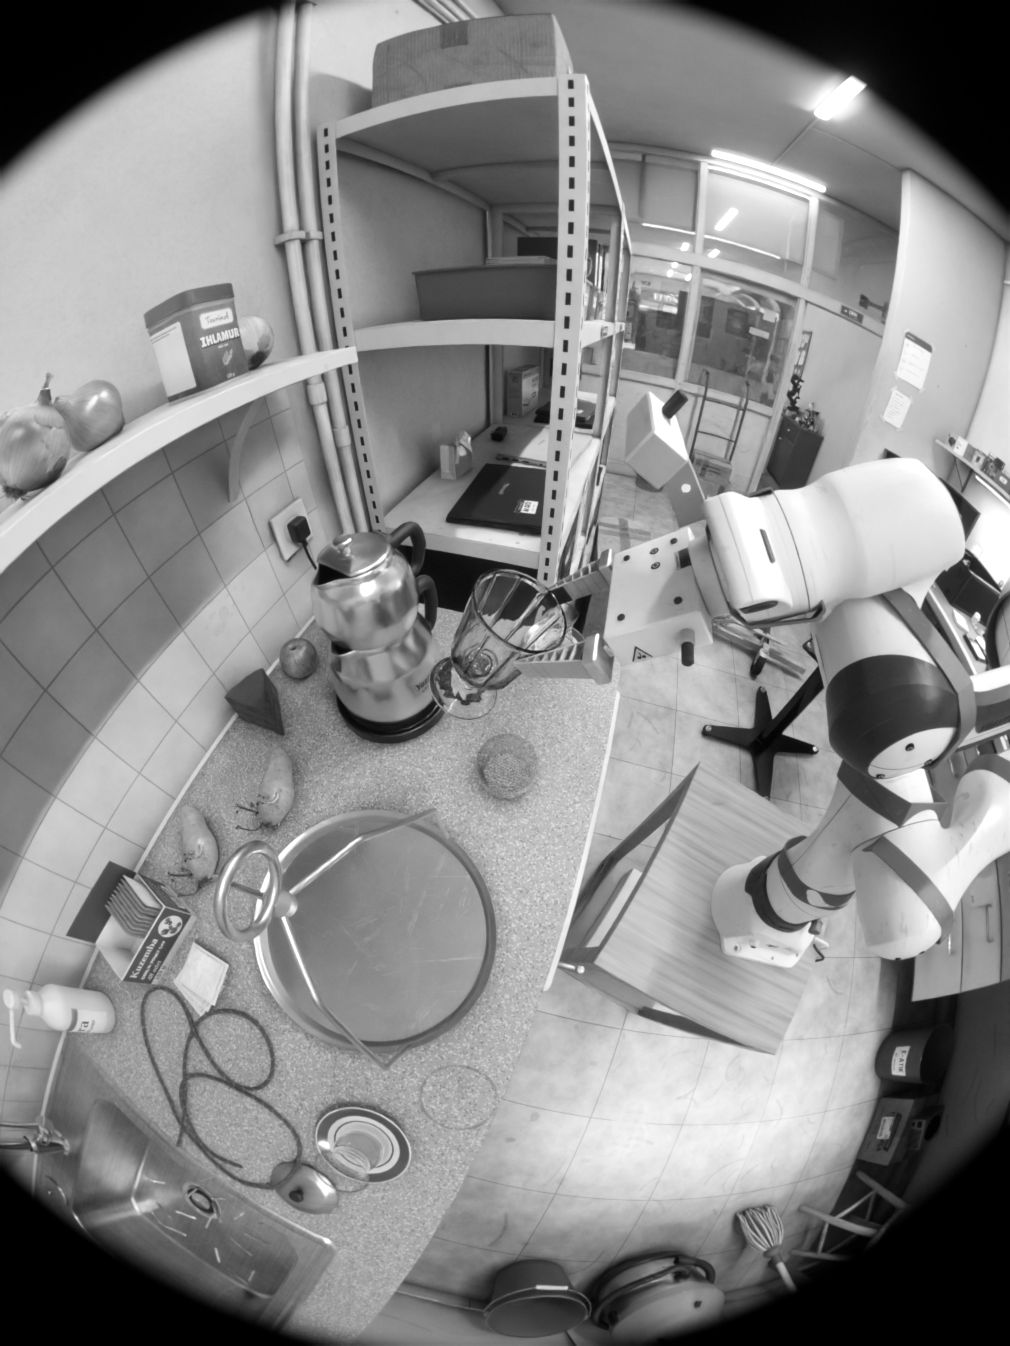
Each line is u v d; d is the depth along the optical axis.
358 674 0.496
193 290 0.200
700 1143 0.555
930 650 0.147
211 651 0.539
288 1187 0.157
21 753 0.249
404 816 0.495
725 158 0.880
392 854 0.476
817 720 1.605
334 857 0.263
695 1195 0.396
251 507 0.538
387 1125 0.244
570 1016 0.943
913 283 0.561
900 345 0.884
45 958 0.231
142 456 0.213
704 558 0.239
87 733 0.344
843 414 2.394
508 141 0.322
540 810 0.518
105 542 0.323
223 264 0.289
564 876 0.458
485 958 0.386
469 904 0.435
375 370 0.703
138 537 0.367
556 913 0.428
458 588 1.042
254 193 0.240
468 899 0.439
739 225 1.356
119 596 0.362
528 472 1.008
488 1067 0.307
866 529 0.154
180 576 0.449
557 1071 0.821
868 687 0.169
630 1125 0.659
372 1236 0.125
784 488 3.461
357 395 0.632
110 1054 0.222
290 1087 0.269
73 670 0.315
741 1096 0.646
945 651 0.141
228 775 0.546
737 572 0.179
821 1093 0.541
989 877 0.455
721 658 1.884
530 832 0.498
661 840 0.622
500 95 0.157
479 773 0.556
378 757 0.573
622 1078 0.782
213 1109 0.221
